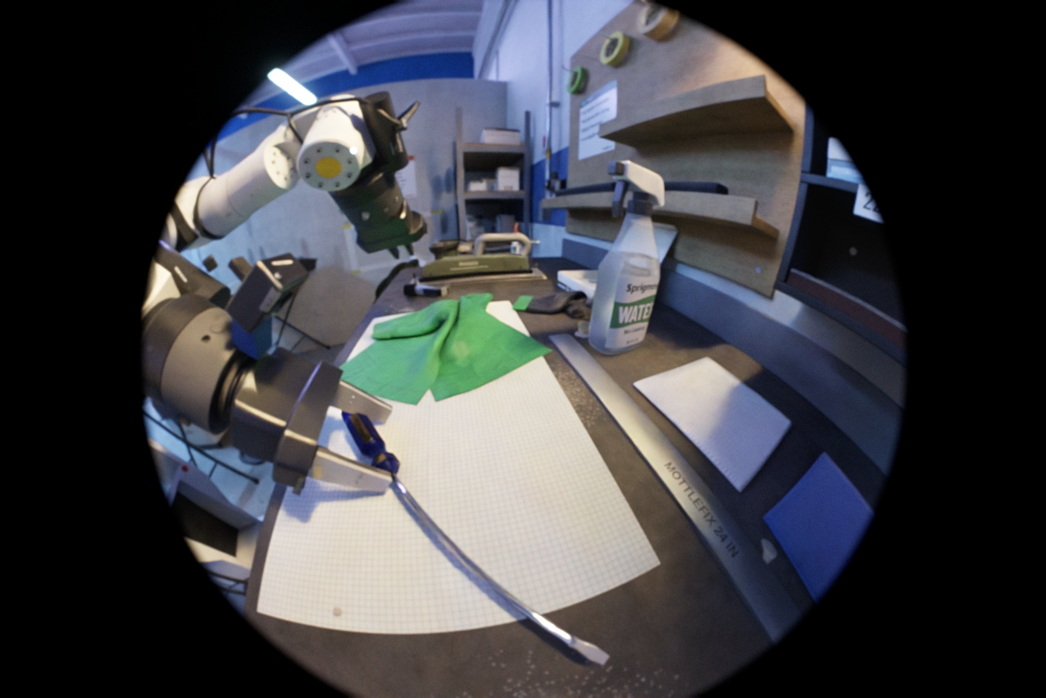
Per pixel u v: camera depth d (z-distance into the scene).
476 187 1.274
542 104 0.879
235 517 0.176
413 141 1.376
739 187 0.277
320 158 0.126
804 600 0.052
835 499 0.101
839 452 0.145
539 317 0.450
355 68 1.698
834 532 0.077
